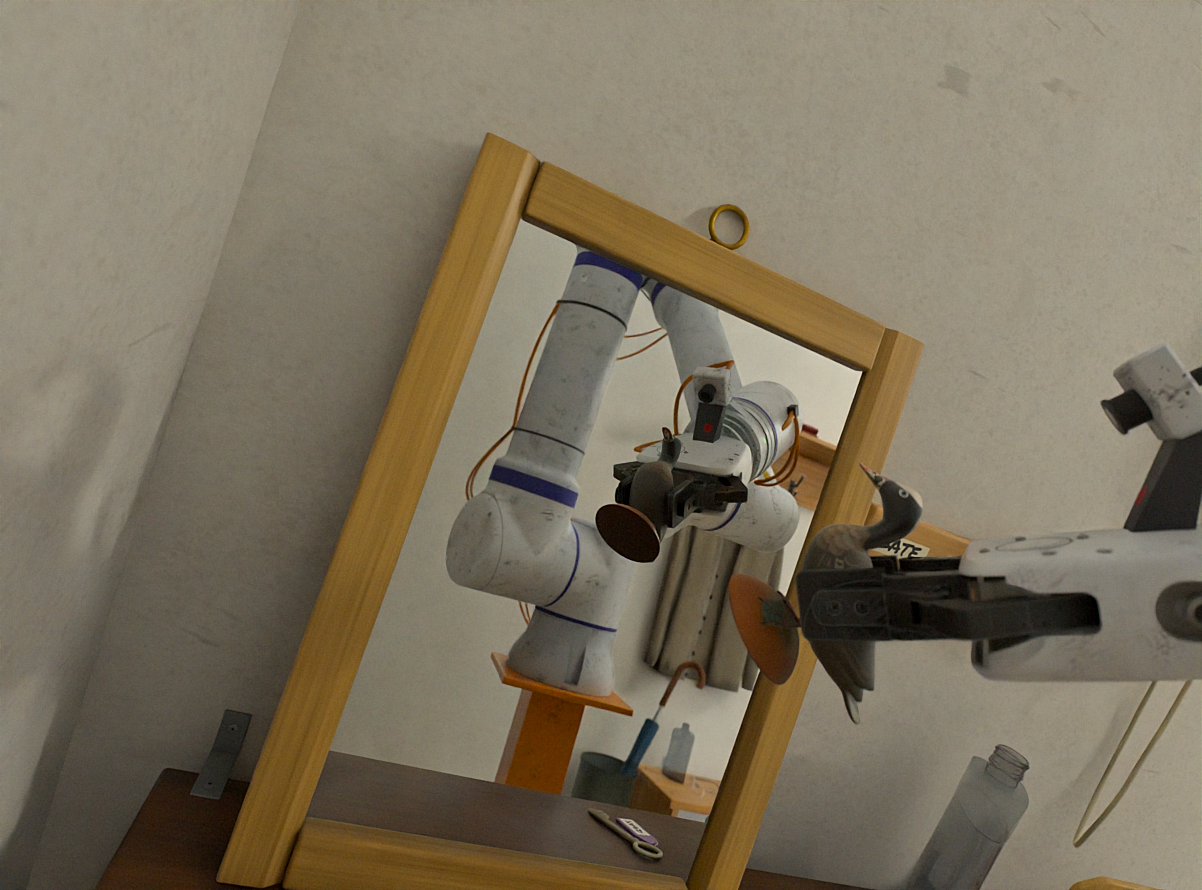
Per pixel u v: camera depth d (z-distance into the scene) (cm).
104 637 44.8
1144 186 53.9
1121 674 24.5
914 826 65.3
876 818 64.0
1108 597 24.7
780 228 48.2
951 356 53.7
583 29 42.4
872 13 46.0
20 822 41.6
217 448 43.5
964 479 56.8
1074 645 25.1
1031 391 56.2
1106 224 54.0
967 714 63.3
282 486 45.0
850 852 64.3
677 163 45.6
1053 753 67.2
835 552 32.7
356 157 41.3
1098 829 71.5
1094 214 53.5
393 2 39.8
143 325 33.6
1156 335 57.7
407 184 42.3
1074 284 54.7
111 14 22.2
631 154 44.8
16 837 41.8
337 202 41.7
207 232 37.6
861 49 46.4
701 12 43.6
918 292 51.8
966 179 50.4
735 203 47.1
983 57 48.5
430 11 40.3
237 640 46.7
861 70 46.8
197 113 31.1
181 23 26.8
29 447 27.0
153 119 27.4
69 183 23.3
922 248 51.0
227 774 46.5
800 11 45.0
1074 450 58.7
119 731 46.5
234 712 47.7
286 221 41.3
